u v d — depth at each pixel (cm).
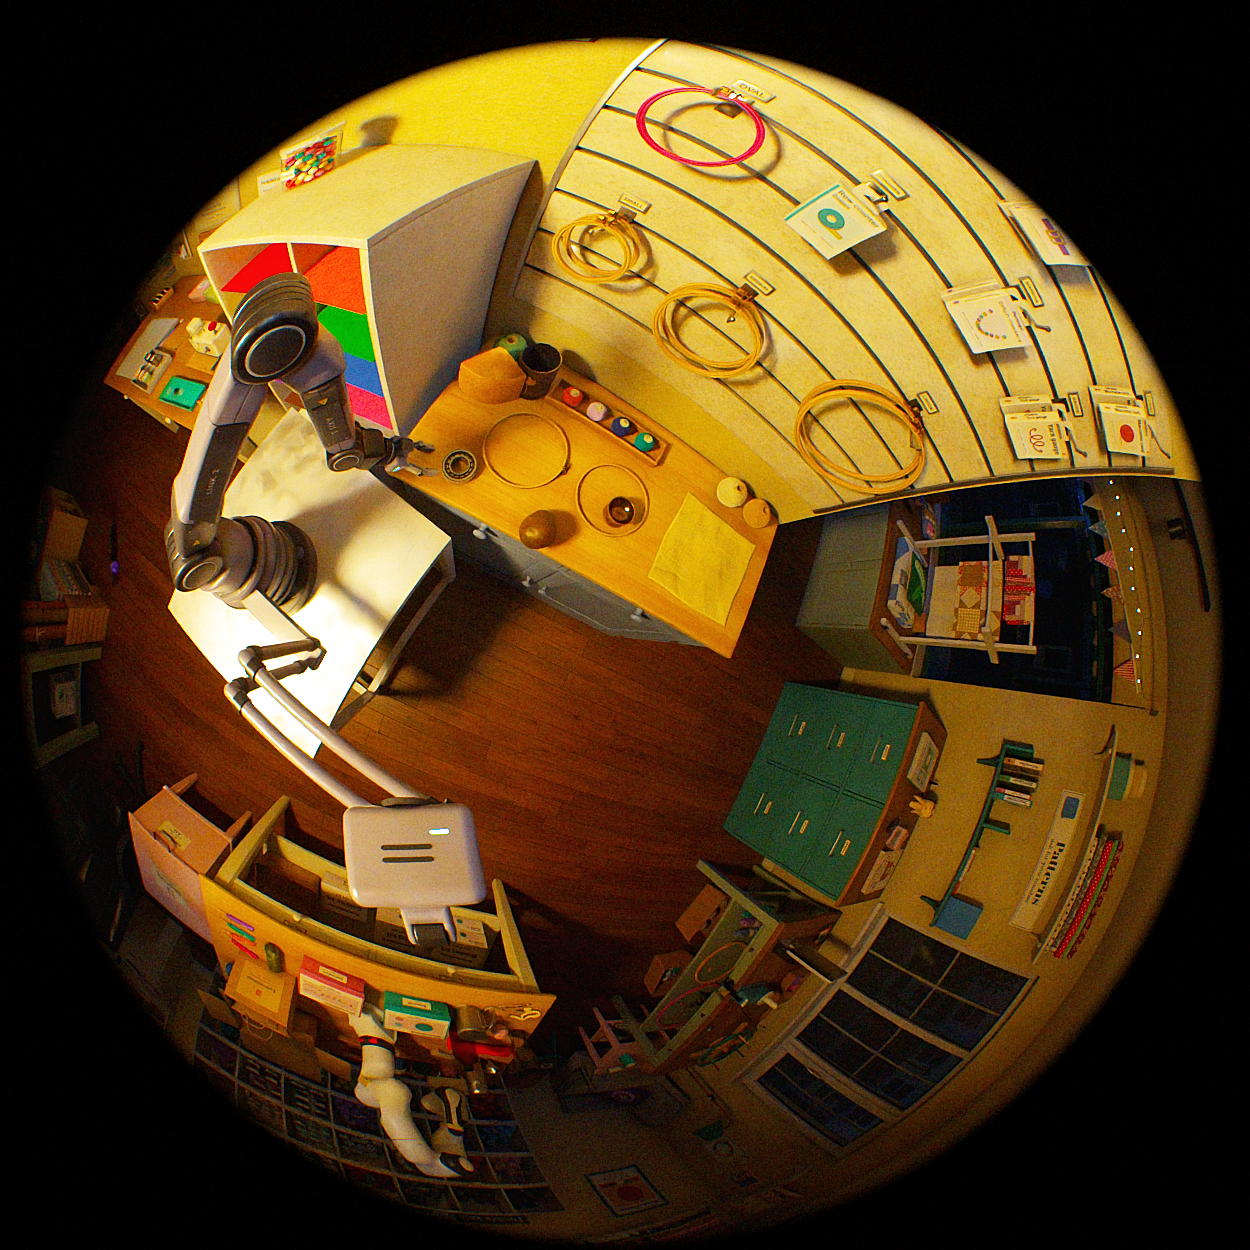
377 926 95.5
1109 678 94.1
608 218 29.3
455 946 108.1
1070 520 104.1
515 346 62.7
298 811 115.5
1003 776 104.9
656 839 189.0
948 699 164.0
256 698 55.7
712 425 77.9
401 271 25.4
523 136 13.6
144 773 65.9
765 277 34.6
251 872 98.9
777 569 210.8
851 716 167.8
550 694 162.0
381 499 65.9
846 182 11.4
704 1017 130.5
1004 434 32.1
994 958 62.4
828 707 183.0
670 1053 125.3
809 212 17.2
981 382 27.8
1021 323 11.0
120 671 58.9
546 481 74.0
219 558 29.1
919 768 132.2
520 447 72.1
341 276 24.6
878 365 39.6
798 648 221.9
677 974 202.9
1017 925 62.5
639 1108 126.6
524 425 71.9
